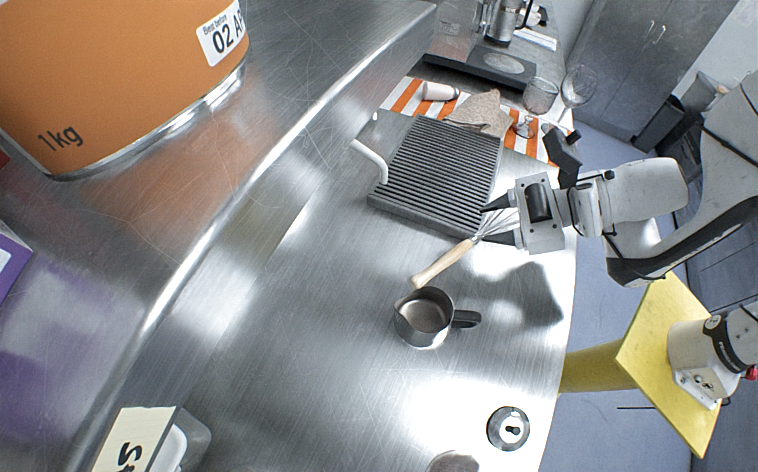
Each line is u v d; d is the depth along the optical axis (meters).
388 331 0.464
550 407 0.391
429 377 0.425
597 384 0.631
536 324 0.468
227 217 0.068
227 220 0.068
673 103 1.815
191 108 0.086
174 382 0.063
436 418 0.391
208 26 0.076
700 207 0.227
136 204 0.068
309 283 0.504
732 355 0.284
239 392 0.400
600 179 0.319
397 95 0.811
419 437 0.376
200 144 0.080
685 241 0.250
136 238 0.062
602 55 1.678
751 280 0.896
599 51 1.668
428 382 0.421
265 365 0.426
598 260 1.529
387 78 0.134
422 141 0.656
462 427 0.382
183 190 0.070
